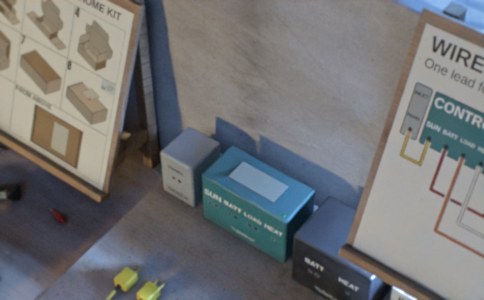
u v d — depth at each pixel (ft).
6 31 5.115
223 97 4.810
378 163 3.799
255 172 4.585
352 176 4.555
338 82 4.222
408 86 3.629
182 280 4.551
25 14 5.000
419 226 3.774
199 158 4.698
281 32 4.259
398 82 3.997
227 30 4.479
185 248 4.679
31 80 5.116
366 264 3.910
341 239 4.299
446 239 3.725
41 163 5.191
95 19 4.741
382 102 4.127
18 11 5.023
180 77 4.932
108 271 4.586
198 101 4.961
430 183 3.694
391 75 3.998
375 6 3.824
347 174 4.569
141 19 4.610
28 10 4.980
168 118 5.230
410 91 3.631
